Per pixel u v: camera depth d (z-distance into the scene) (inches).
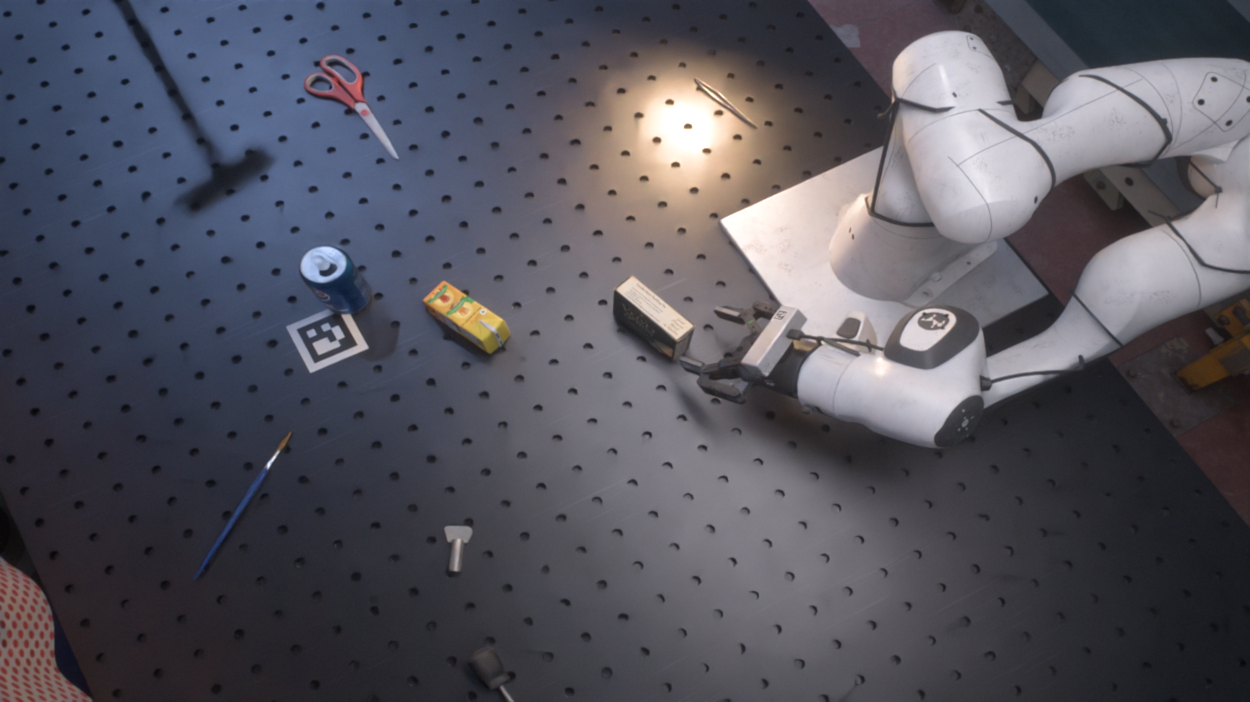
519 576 49.08
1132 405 52.27
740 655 48.01
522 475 50.70
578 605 48.67
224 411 51.59
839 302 53.36
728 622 48.49
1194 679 47.90
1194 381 85.29
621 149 56.80
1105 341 44.40
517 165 56.40
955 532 50.03
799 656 48.02
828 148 56.98
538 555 49.42
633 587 48.98
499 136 56.98
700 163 56.57
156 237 54.71
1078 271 90.63
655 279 54.25
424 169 56.25
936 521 50.19
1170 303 42.40
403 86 57.97
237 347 52.72
